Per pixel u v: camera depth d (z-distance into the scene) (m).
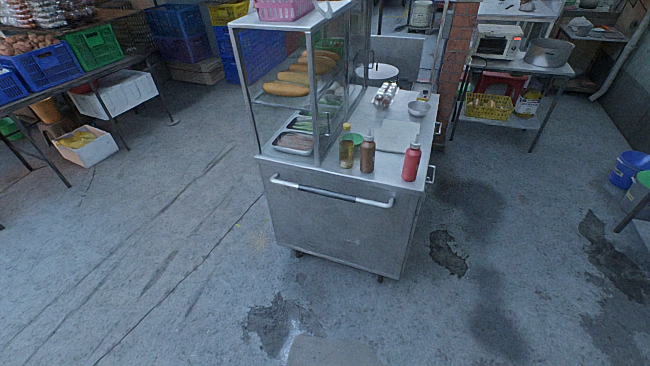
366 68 1.751
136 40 4.487
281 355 1.486
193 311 1.679
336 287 1.758
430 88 2.331
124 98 2.868
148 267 1.916
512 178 2.435
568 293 1.668
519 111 2.690
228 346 1.528
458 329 1.547
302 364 1.449
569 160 2.586
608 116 3.131
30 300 1.767
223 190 2.466
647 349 1.433
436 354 1.461
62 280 1.865
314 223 1.515
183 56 4.096
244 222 2.183
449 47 2.217
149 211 2.311
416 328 1.560
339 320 1.608
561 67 2.277
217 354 1.500
